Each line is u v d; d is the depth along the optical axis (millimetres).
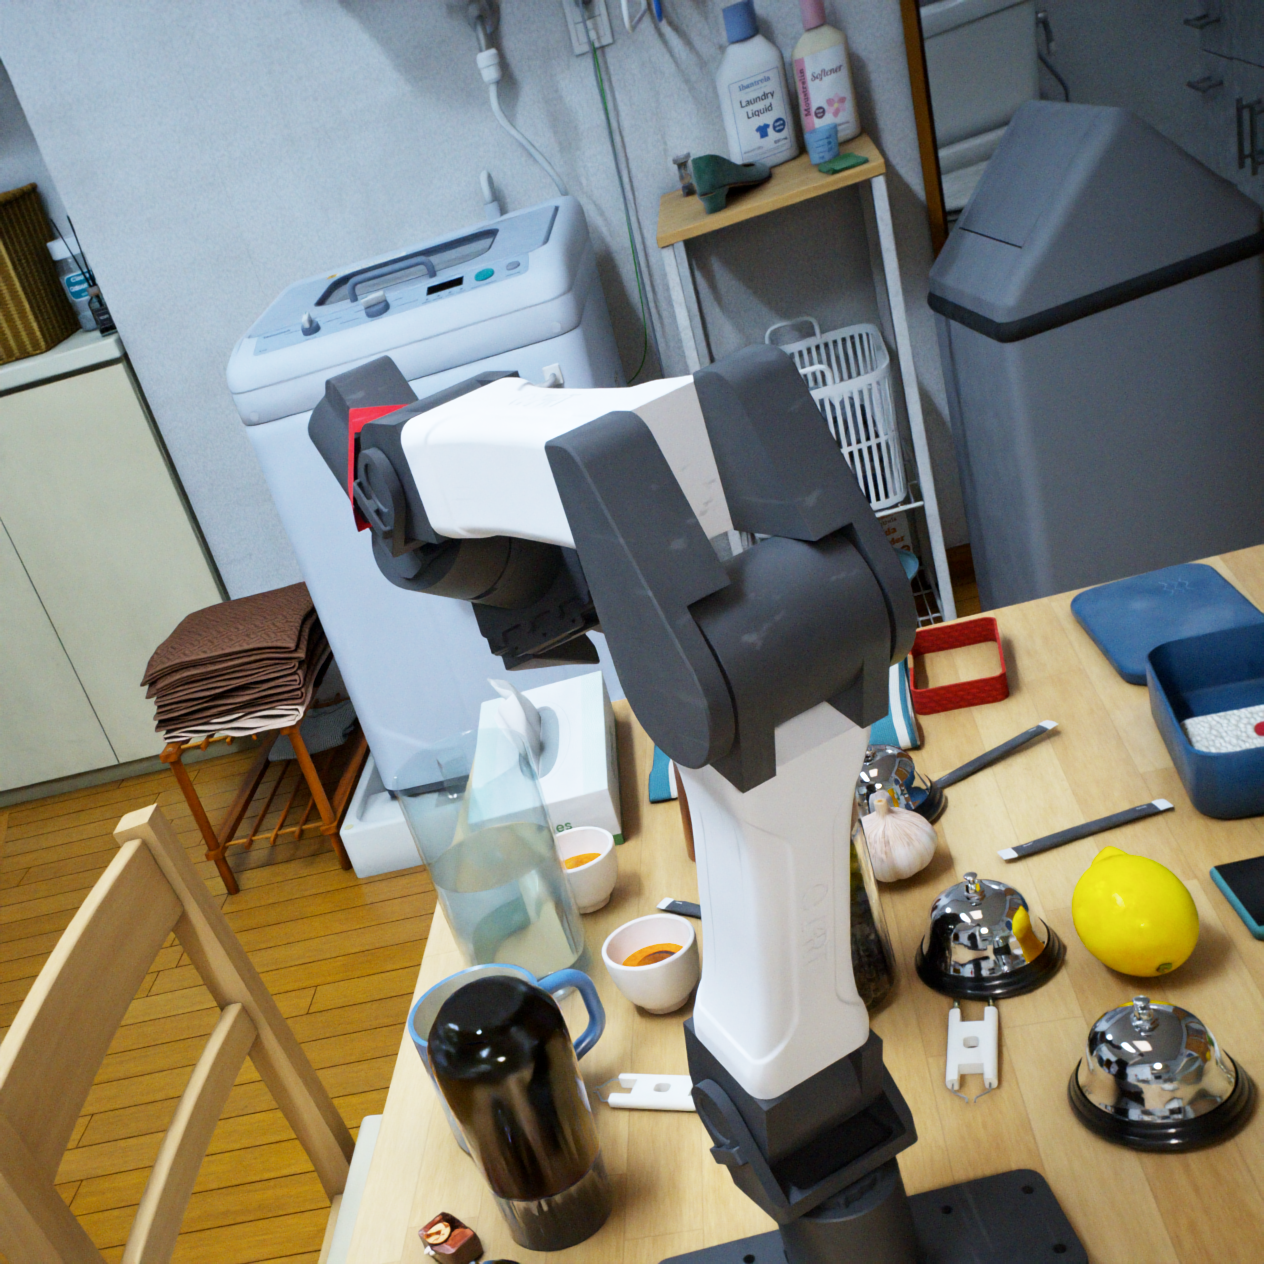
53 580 3398
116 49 2908
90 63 2923
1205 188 2322
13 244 3175
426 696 2793
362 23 2843
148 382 3187
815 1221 734
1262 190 3528
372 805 2924
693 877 1157
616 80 2842
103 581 3386
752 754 559
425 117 2901
